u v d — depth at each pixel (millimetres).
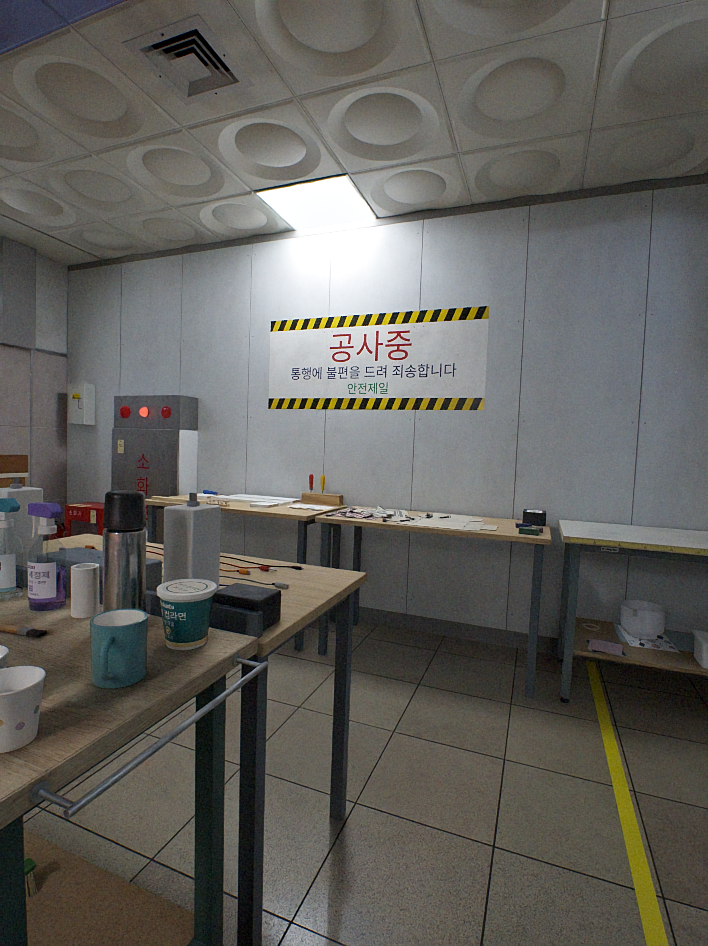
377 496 3143
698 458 2482
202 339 3598
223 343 3531
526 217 2736
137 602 894
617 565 2644
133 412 3613
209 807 860
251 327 3437
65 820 1425
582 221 2632
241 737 985
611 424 2625
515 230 2761
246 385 3473
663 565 2562
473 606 2945
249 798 984
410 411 3037
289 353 3333
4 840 507
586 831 1459
